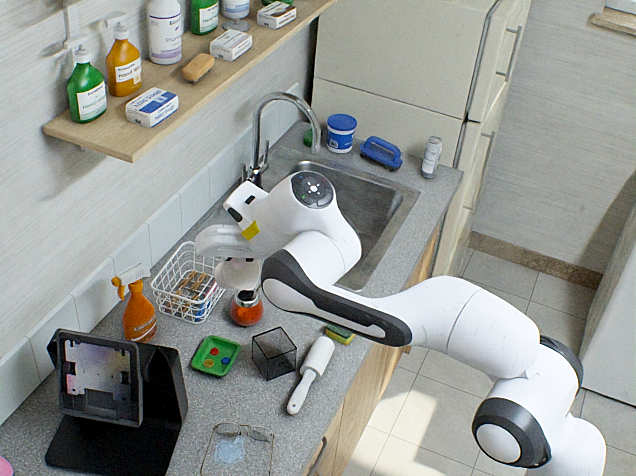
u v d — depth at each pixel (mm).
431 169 2374
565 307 3336
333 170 2390
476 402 2864
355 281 1982
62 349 1348
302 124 2591
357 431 2382
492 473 2615
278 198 1140
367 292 1957
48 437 1516
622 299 2618
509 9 2192
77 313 1680
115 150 1319
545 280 3469
